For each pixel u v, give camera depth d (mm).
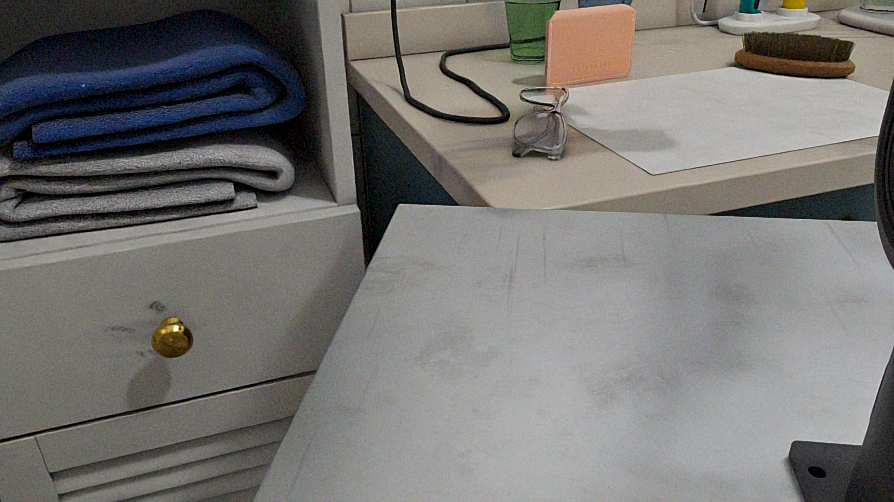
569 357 311
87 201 632
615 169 574
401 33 915
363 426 276
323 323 707
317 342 714
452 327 333
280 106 664
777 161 579
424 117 703
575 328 329
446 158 605
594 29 771
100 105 609
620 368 303
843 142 613
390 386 297
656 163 580
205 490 754
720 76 800
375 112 883
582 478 250
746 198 570
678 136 634
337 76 626
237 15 842
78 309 622
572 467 255
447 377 301
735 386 291
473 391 292
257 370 706
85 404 663
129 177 638
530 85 791
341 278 691
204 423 713
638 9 1007
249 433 744
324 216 659
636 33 1007
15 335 614
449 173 599
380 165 908
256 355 698
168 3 814
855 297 346
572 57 775
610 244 400
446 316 341
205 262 640
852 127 643
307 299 689
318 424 278
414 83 811
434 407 284
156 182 645
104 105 610
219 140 665
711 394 287
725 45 931
